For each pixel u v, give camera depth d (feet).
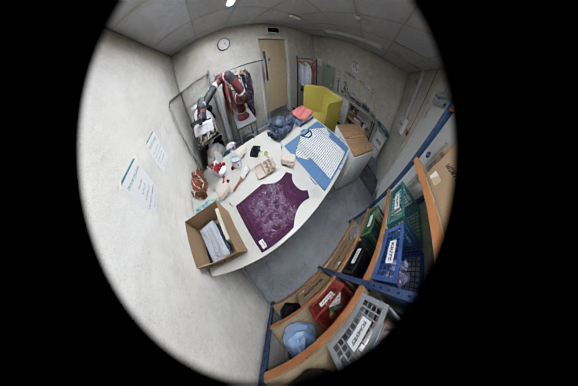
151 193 0.729
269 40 5.738
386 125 3.233
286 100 10.166
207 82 4.881
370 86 3.832
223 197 2.576
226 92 4.805
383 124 3.602
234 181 3.043
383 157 3.455
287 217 2.182
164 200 1.138
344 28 1.919
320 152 3.223
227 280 1.471
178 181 2.213
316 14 1.989
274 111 9.992
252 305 1.029
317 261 2.699
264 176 2.968
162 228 0.670
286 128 3.759
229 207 2.522
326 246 3.069
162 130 1.769
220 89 5.830
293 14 2.669
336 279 0.947
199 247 1.420
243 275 2.445
